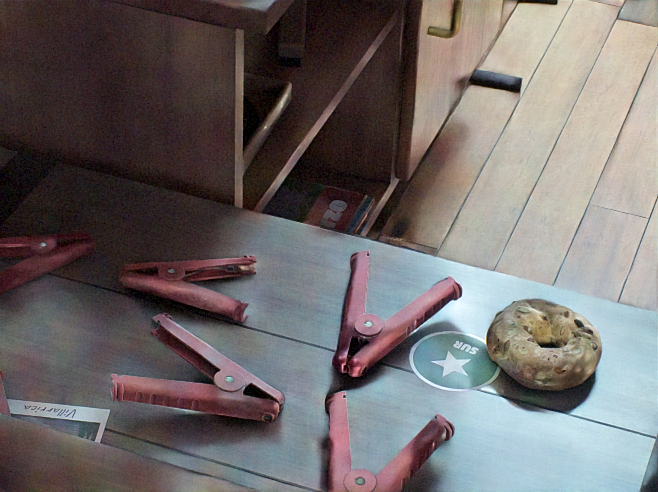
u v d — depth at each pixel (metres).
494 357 1.260
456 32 1.902
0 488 0.806
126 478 0.789
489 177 2.271
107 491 0.788
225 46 1.378
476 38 2.181
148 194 1.430
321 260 1.364
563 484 1.169
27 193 1.423
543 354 1.237
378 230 2.163
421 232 2.163
